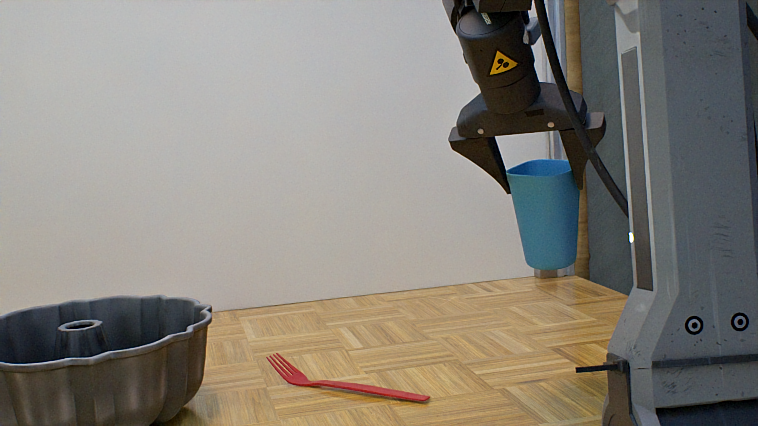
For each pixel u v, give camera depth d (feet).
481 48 2.490
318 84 4.576
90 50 4.304
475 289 4.714
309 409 3.013
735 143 1.320
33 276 4.342
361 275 4.726
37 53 4.250
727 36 1.318
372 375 3.344
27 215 4.309
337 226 4.671
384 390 3.099
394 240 4.750
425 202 4.770
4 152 4.258
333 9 4.557
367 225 4.708
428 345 3.702
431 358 3.514
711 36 1.315
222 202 4.520
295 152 4.582
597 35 6.988
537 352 3.505
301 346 3.811
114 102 4.352
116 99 4.353
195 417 3.005
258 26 4.478
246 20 4.461
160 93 4.399
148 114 4.395
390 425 2.817
